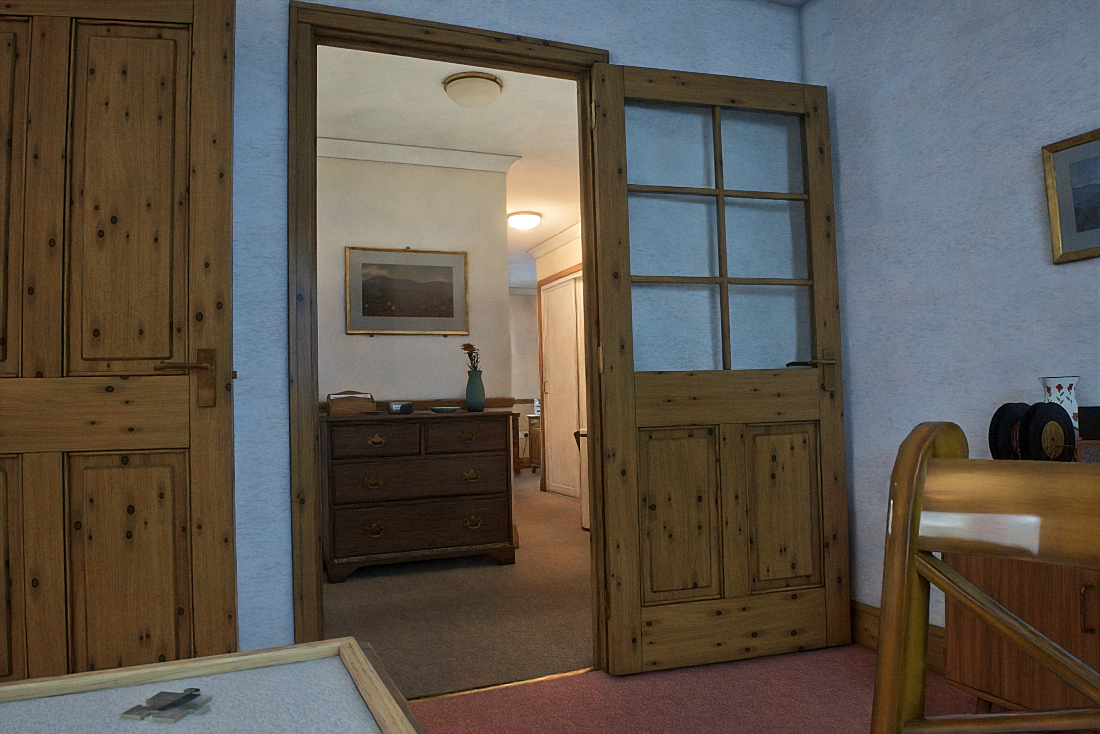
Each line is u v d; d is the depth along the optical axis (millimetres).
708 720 2001
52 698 482
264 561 2016
